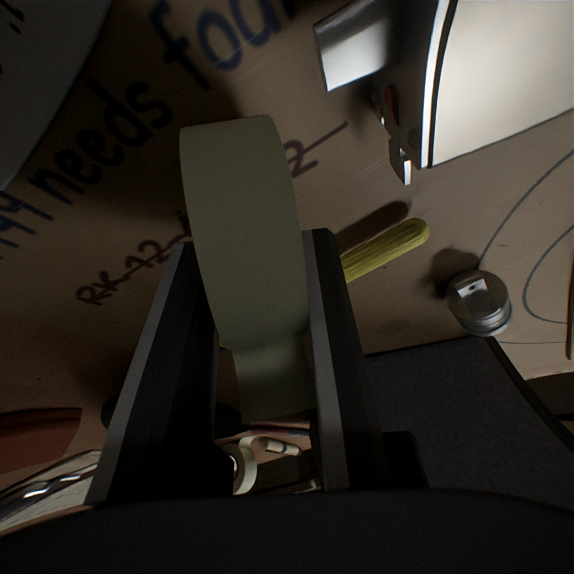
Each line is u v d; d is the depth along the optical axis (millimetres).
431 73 58
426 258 158
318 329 62
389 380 228
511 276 190
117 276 127
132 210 104
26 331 144
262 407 80
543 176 127
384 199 121
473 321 162
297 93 84
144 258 122
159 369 59
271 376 84
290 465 1645
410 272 165
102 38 69
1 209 95
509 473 195
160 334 65
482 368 231
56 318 140
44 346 156
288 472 1637
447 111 64
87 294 132
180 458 56
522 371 392
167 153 91
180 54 73
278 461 1690
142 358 62
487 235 152
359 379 54
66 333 151
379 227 133
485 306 160
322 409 51
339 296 67
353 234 133
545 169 124
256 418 78
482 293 162
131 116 81
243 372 85
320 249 79
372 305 186
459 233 146
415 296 187
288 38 74
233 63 76
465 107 64
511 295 211
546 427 210
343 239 135
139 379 58
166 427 53
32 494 332
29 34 67
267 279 60
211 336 84
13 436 202
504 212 140
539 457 201
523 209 141
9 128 78
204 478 54
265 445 400
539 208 143
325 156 101
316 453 343
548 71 64
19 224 100
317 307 66
